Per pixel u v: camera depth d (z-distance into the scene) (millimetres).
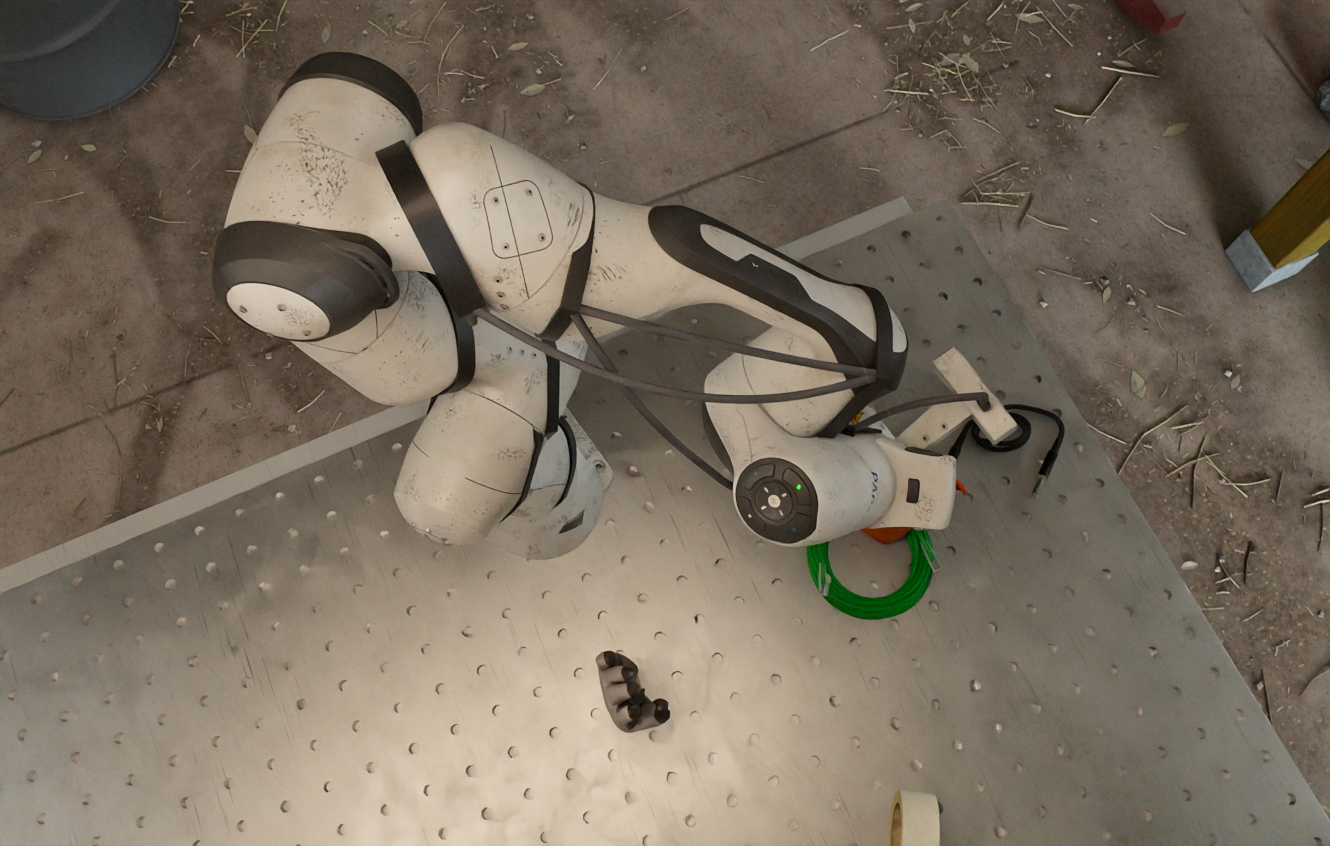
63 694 1317
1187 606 1320
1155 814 1244
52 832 1265
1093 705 1285
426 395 947
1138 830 1239
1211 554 2048
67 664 1329
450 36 2475
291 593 1351
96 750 1294
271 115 779
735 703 1307
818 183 2328
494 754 1282
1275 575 2032
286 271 714
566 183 779
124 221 2337
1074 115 2365
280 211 724
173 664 1326
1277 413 2136
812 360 840
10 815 1273
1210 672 1306
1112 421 2138
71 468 2156
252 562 1365
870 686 1298
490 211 735
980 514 1363
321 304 730
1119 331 2200
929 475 960
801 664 1308
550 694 1303
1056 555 1344
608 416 1417
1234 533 2060
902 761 1269
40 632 1342
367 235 737
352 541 1371
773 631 1322
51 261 2309
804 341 871
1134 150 2336
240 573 1361
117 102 2429
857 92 2400
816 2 2482
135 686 1318
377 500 1387
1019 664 1302
